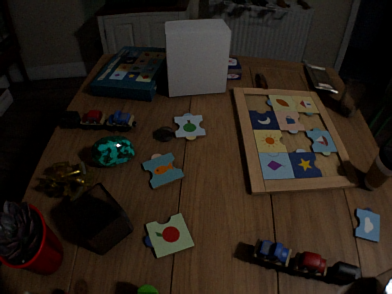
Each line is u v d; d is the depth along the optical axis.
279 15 1.520
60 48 1.880
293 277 0.364
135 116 0.623
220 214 0.451
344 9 1.491
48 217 0.423
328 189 0.481
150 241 0.404
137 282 0.358
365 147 0.570
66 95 1.908
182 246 0.401
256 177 0.493
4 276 0.318
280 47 1.716
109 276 0.360
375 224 0.413
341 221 0.432
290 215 0.447
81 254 0.381
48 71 2.038
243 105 0.641
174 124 0.605
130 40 1.513
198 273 0.375
